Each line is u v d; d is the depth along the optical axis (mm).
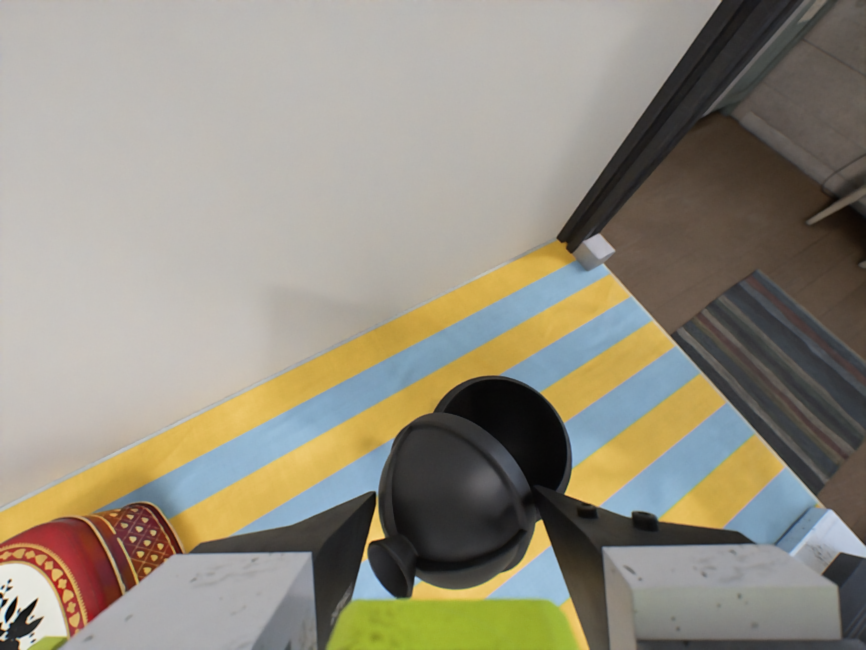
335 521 96
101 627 58
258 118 108
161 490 248
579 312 339
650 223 1547
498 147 185
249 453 263
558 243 375
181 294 155
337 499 254
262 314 204
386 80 119
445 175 182
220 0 81
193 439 265
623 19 153
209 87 94
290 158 126
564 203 305
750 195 1676
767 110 1808
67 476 248
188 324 176
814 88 1628
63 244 109
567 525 90
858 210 1675
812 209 1664
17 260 106
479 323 326
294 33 94
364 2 96
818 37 1549
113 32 76
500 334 322
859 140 1578
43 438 194
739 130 1904
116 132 92
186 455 259
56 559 171
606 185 293
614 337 329
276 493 253
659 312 1343
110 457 255
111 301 138
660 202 1611
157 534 225
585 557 78
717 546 67
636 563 64
